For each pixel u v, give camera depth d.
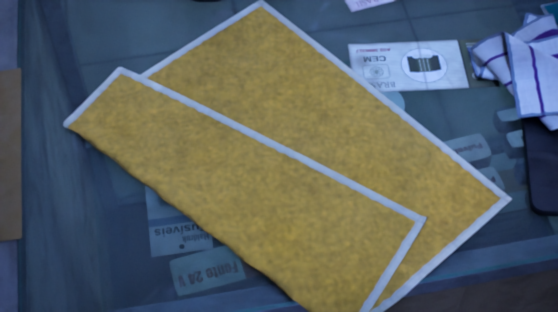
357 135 0.883
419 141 0.878
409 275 0.788
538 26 0.949
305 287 0.778
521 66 0.904
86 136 0.880
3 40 0.974
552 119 0.868
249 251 0.799
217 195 0.840
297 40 0.963
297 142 0.879
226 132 0.886
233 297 0.789
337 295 0.777
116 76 0.935
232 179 0.851
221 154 0.869
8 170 0.865
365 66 0.941
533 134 0.873
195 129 0.889
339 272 0.788
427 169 0.857
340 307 0.776
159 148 0.875
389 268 0.790
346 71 0.935
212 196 0.840
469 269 0.802
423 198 0.837
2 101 0.919
